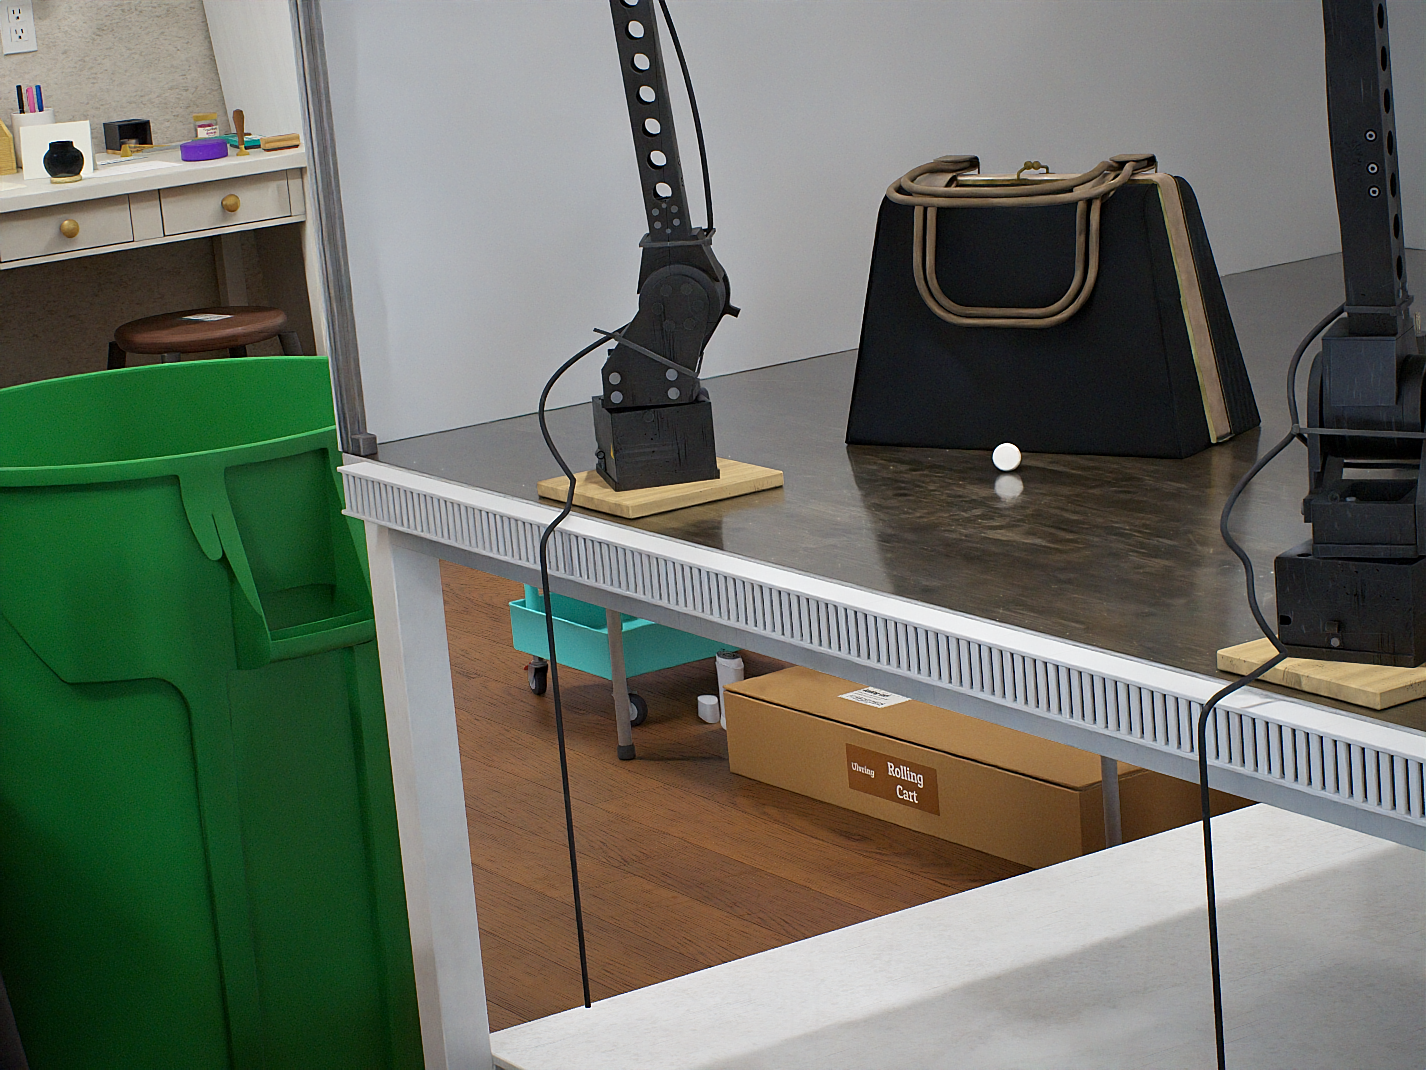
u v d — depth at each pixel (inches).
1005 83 147.67
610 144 137.98
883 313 125.10
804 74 142.32
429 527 126.26
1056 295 121.15
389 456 131.84
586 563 117.19
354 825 154.70
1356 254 90.53
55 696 150.43
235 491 148.19
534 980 173.65
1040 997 138.52
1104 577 104.26
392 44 132.42
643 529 115.97
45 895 153.42
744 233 141.81
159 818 151.11
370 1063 156.98
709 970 144.84
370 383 133.82
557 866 190.92
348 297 131.97
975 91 146.91
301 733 152.24
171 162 270.48
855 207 144.49
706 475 119.97
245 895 151.89
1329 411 91.54
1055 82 149.04
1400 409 90.73
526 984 173.19
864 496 117.92
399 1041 157.31
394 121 132.89
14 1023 132.88
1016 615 100.83
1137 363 119.67
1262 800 92.70
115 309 285.04
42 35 278.71
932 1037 135.36
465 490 125.17
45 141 267.68
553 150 136.67
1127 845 155.80
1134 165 120.78
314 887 153.79
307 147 131.15
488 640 240.56
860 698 198.86
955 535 111.21
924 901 180.04
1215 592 101.40
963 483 118.54
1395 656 90.19
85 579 148.08
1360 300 90.89
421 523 126.63
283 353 291.26
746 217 141.76
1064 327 121.08
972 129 147.09
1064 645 97.65
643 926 180.08
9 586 149.12
